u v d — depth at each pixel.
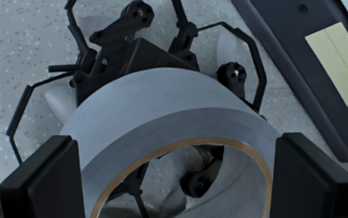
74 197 0.098
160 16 0.251
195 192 0.209
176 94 0.137
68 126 0.154
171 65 0.183
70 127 0.151
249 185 0.174
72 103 0.188
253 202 0.171
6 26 0.195
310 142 0.091
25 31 0.200
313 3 0.233
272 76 0.296
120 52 0.190
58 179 0.085
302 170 0.080
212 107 0.128
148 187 0.221
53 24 0.210
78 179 0.103
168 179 0.229
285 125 0.293
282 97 0.298
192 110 0.126
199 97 0.135
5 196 0.066
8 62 0.192
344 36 0.232
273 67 0.299
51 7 0.211
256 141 0.142
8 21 0.196
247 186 0.176
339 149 0.304
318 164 0.075
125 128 0.123
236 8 0.284
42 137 0.194
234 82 0.230
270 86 0.293
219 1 0.283
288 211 0.090
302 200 0.079
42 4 0.209
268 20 0.269
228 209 0.187
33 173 0.074
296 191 0.084
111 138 0.123
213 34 0.273
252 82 0.283
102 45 0.185
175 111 0.124
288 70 0.288
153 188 0.222
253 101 0.262
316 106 0.292
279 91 0.297
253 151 0.144
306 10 0.240
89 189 0.125
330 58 0.252
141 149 0.126
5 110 0.186
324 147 0.316
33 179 0.073
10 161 0.182
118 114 0.133
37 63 0.201
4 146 0.182
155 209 0.220
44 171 0.077
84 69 0.184
